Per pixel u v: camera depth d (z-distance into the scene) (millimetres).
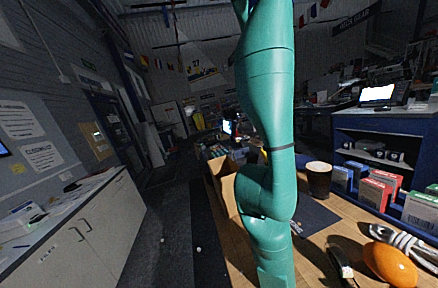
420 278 280
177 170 3450
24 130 1216
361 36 9487
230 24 7161
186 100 7485
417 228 360
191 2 5836
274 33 163
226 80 7791
